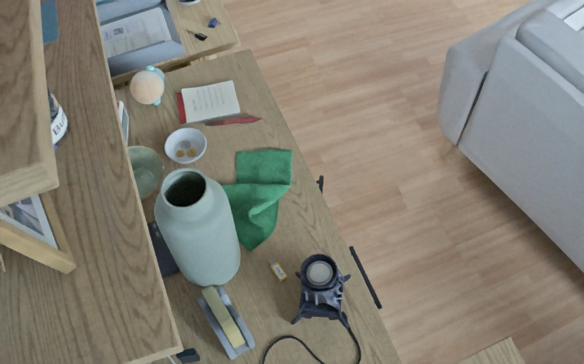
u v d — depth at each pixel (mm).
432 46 2451
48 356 491
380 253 1899
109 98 667
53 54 715
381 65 2382
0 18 283
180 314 1028
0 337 500
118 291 530
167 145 1219
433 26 2528
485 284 1828
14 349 493
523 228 1943
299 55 2416
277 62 2393
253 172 1196
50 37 732
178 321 1020
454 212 1983
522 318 1757
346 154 2124
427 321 1763
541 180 1629
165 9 1528
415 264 1874
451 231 1941
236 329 943
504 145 1700
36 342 498
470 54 1641
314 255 920
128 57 1356
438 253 1895
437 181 2056
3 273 538
